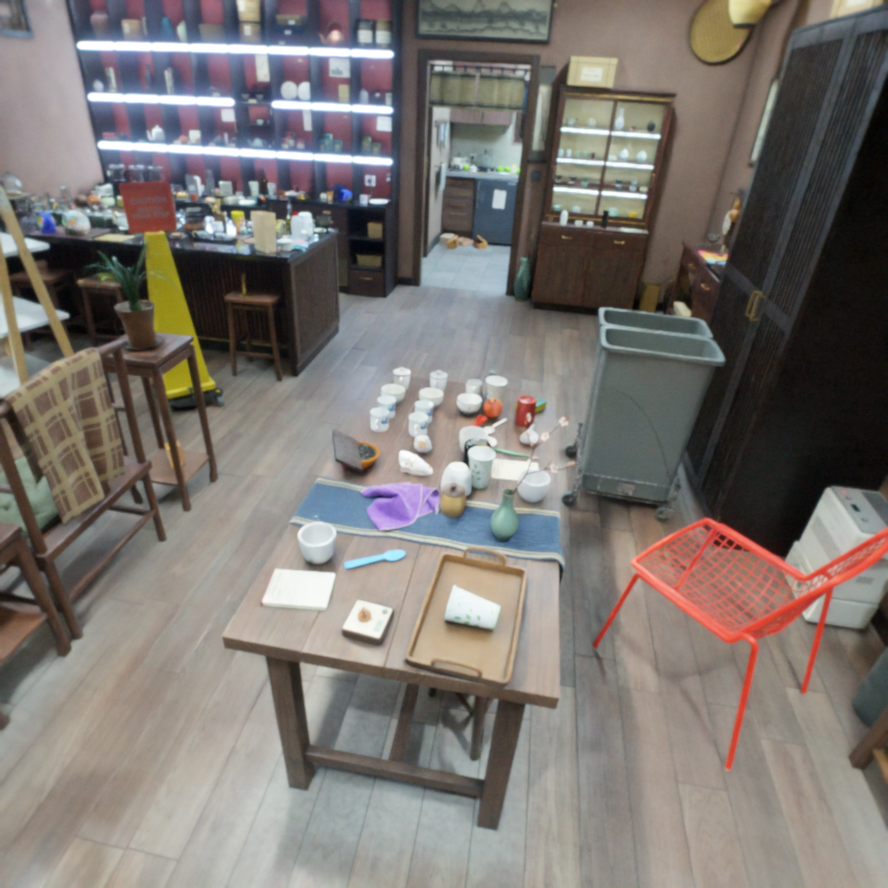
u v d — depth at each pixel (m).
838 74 1.977
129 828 1.542
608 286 5.296
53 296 3.940
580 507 2.896
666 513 2.784
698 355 2.588
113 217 4.025
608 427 2.628
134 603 2.222
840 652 2.179
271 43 4.884
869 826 1.632
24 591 2.240
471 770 1.735
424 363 4.335
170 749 1.739
